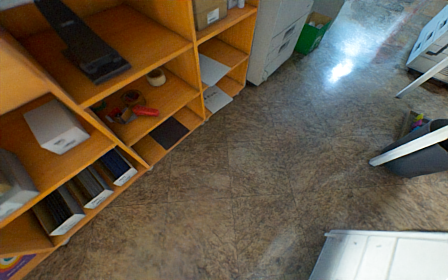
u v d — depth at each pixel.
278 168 1.074
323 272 0.687
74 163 0.606
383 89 1.505
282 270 0.806
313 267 0.817
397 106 1.404
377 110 1.370
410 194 1.024
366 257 0.561
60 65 0.556
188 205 0.938
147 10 0.716
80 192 0.843
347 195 1.004
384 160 1.022
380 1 2.518
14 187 0.503
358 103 1.402
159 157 0.982
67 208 0.789
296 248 0.855
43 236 0.742
